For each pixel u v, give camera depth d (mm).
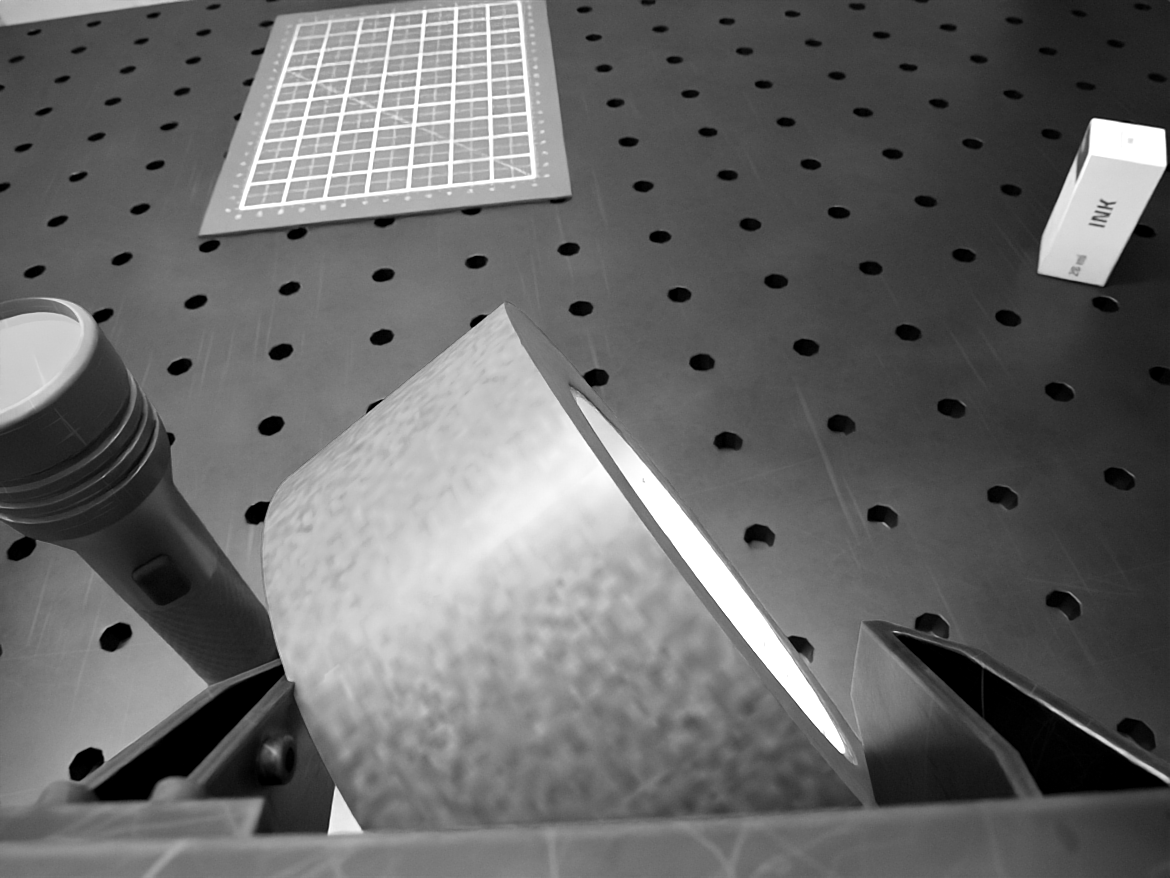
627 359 402
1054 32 590
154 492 209
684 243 457
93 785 91
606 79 579
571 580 96
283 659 106
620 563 95
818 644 303
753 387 386
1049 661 293
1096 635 298
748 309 420
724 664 92
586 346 409
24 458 177
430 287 445
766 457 359
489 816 95
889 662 105
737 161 505
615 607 94
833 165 497
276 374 409
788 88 558
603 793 94
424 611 101
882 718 109
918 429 364
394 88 584
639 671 93
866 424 368
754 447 363
